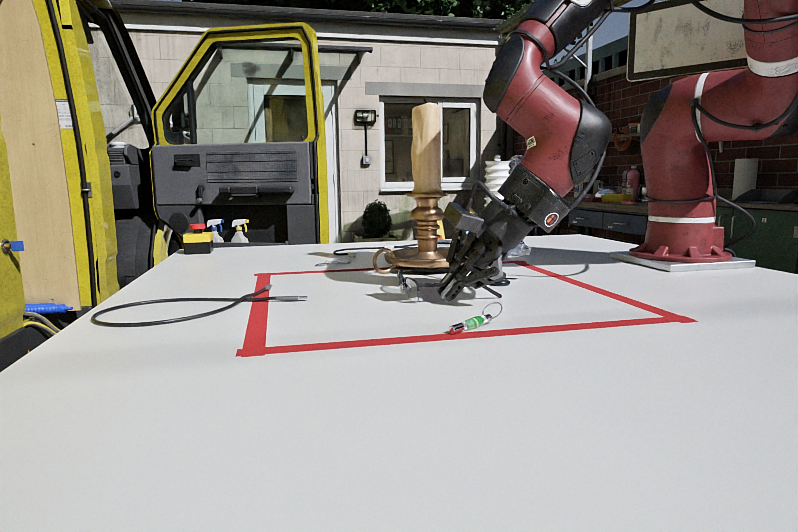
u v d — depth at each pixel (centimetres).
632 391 49.1
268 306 83.7
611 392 48.9
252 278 107.6
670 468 36.1
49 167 194.4
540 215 74.2
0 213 117.3
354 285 99.4
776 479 34.6
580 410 45.2
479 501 32.7
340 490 34.0
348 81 574.8
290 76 560.8
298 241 298.4
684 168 112.5
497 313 77.8
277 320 75.3
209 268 120.4
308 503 32.7
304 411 45.7
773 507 31.6
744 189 294.0
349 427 42.6
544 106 73.6
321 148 295.5
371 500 32.9
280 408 46.3
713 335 65.9
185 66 295.2
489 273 77.5
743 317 74.1
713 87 100.4
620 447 39.0
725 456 37.5
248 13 530.3
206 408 46.4
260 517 31.3
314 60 283.6
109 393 49.9
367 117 580.2
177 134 314.3
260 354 60.6
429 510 31.9
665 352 59.8
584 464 36.7
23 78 188.4
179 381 52.8
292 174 292.4
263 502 32.8
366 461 37.5
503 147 615.8
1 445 40.2
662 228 116.7
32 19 186.4
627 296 87.8
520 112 74.9
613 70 428.0
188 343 65.1
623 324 71.2
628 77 121.4
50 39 197.0
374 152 592.2
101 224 210.2
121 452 39.0
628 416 44.0
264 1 1087.7
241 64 548.6
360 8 1006.3
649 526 30.1
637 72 120.0
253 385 51.6
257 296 90.8
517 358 58.4
